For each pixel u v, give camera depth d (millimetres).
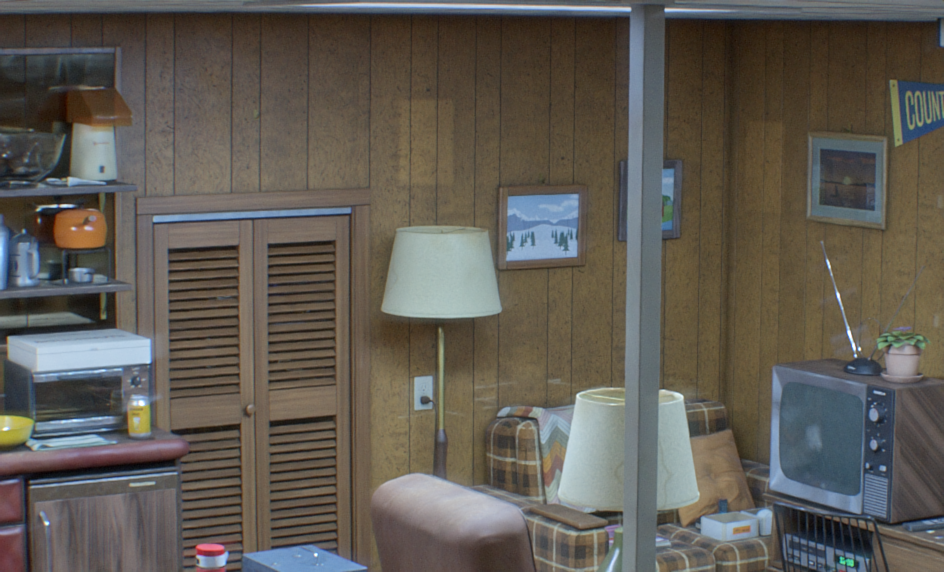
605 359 7751
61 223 6391
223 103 6800
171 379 7950
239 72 6819
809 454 6919
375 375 7228
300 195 6982
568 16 7499
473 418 7468
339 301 7133
